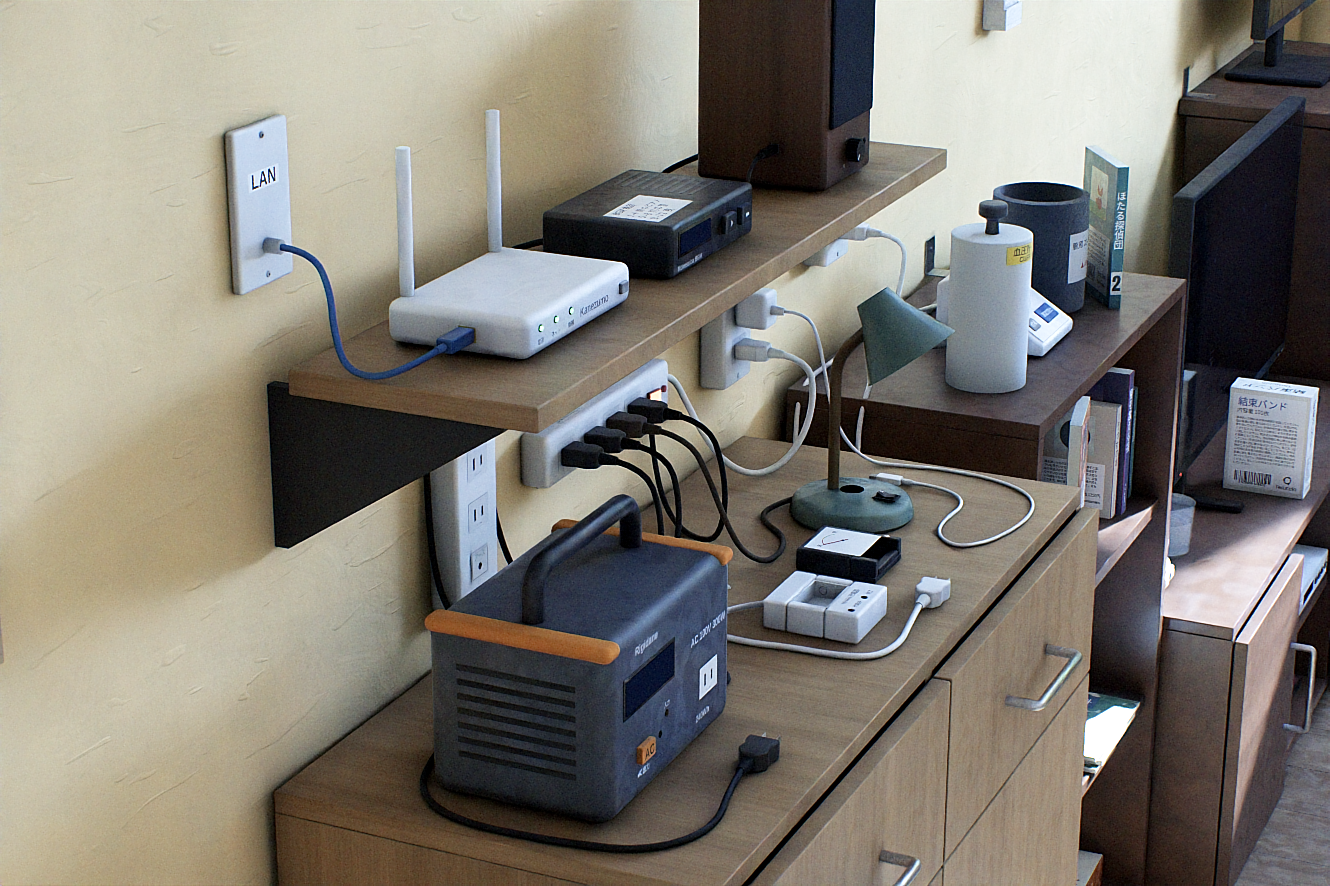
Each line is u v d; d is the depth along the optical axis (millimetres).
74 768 1824
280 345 1987
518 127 2286
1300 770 4087
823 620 2324
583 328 2046
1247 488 3956
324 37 1981
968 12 3361
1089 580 2690
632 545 2126
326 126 2002
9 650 1738
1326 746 4166
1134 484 3434
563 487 2473
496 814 2017
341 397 1934
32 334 1712
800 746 2128
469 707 2003
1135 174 4252
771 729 2157
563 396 1901
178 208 1841
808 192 2450
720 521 2497
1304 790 4023
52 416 1744
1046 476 3371
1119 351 3076
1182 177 4478
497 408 1880
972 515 2614
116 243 1781
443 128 2166
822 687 2234
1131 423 3386
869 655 2285
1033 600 2504
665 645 2028
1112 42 4010
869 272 3162
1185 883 3622
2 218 1667
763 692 2224
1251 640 3495
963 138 3416
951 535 2563
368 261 2087
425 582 2251
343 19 2002
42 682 1776
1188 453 3870
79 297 1752
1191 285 3730
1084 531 2643
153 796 1918
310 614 2084
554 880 1962
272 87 1927
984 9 3412
